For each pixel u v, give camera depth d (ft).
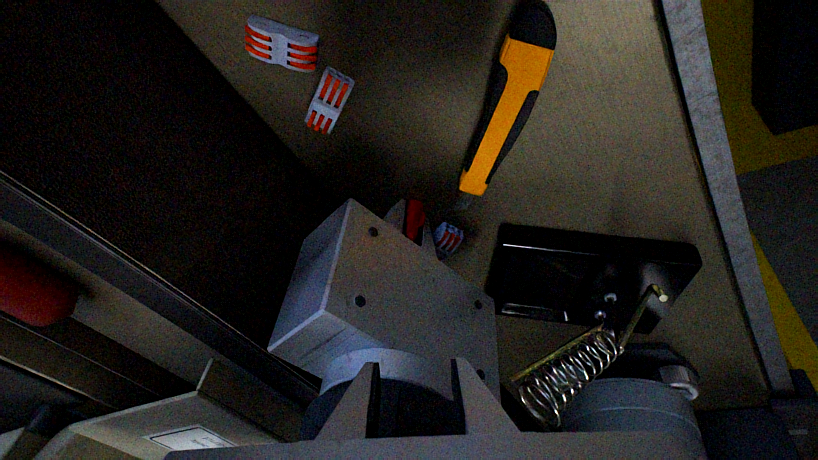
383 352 0.764
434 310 0.910
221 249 0.887
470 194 1.097
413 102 0.978
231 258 0.900
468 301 1.005
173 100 0.901
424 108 0.985
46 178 0.681
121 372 1.049
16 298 0.778
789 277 4.908
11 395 2.522
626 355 1.480
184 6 0.904
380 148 1.069
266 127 1.099
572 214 1.138
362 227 0.887
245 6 0.888
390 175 1.121
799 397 1.545
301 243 1.079
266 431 0.910
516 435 0.396
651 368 1.512
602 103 0.933
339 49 0.919
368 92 0.975
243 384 0.897
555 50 0.872
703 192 1.055
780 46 2.404
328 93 0.942
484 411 0.508
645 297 0.988
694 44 0.863
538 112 0.961
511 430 0.481
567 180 1.070
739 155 3.199
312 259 0.885
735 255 1.197
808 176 4.091
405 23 0.870
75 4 0.803
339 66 0.944
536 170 1.060
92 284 0.869
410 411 0.679
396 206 1.121
